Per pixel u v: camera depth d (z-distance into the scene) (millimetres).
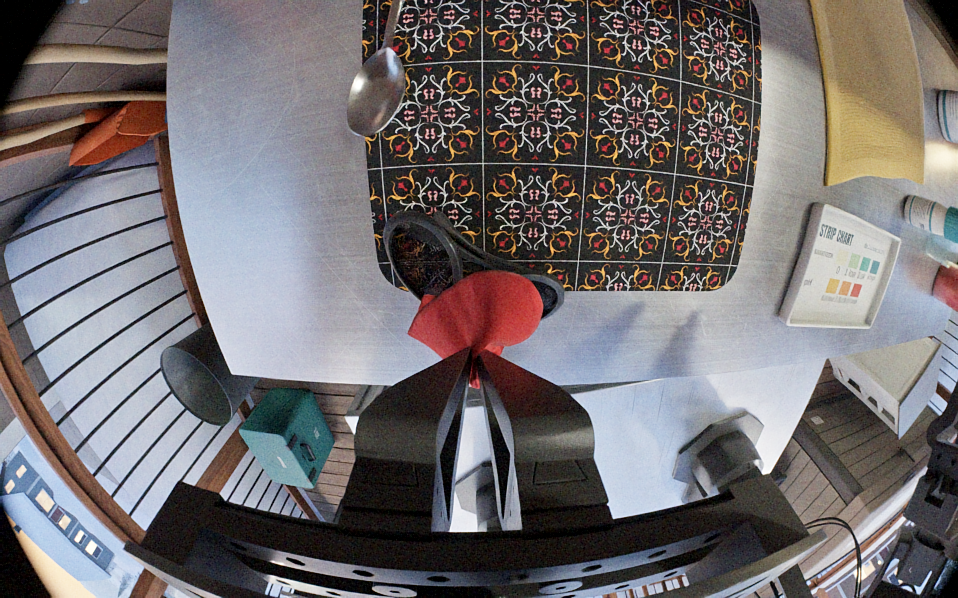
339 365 302
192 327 1174
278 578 54
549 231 245
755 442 517
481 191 231
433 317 168
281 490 1726
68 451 385
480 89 199
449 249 205
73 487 346
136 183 797
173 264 1046
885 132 179
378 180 225
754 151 211
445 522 80
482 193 232
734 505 53
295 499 1688
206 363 832
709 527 50
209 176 216
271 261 253
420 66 190
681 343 296
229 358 300
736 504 54
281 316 277
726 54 177
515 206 236
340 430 1585
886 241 237
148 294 941
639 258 254
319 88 195
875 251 243
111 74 308
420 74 193
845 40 143
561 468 66
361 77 187
